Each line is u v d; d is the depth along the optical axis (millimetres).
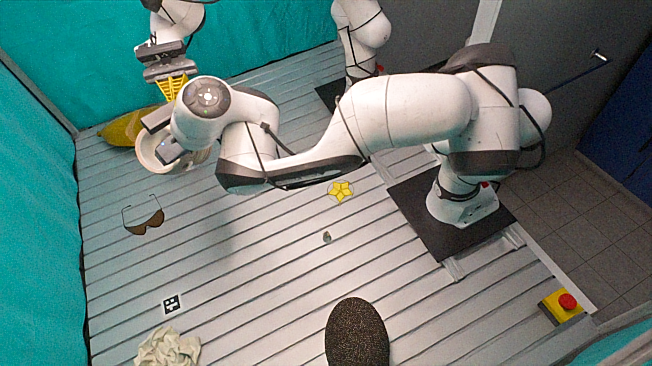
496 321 989
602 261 1851
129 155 1446
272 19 1579
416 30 2333
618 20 1379
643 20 1480
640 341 409
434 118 496
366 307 927
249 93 624
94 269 1168
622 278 1795
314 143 1411
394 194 1206
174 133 656
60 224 1150
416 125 506
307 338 1010
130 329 1049
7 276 854
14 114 1188
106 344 1029
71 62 1352
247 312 1052
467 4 2387
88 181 1384
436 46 2532
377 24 1128
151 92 1571
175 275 1135
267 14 1555
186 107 547
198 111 546
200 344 987
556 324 959
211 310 1063
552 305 951
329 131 551
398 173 1299
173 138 672
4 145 1060
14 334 804
